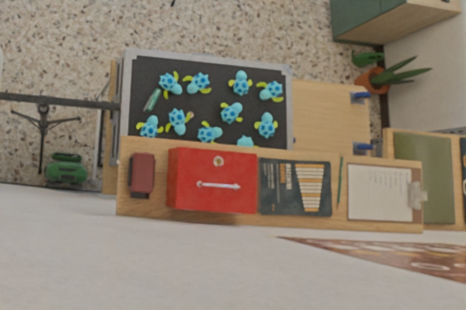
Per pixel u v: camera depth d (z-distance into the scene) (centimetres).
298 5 278.9
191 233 71.1
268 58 271.1
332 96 188.3
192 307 26.5
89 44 273.5
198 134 163.6
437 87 217.7
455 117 203.5
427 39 227.2
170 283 32.9
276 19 276.7
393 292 32.1
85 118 263.6
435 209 108.3
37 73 269.7
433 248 64.3
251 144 156.8
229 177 90.6
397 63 235.5
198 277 35.9
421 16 215.5
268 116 160.7
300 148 183.4
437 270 42.5
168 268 39.1
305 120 186.0
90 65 270.6
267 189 97.0
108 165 184.6
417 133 114.6
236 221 96.8
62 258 39.8
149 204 97.9
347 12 252.0
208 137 158.1
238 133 163.6
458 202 110.2
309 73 268.9
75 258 40.4
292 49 272.3
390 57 258.2
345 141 183.9
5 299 25.0
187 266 40.7
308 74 268.7
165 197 98.1
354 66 269.8
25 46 273.4
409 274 40.4
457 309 26.3
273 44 273.1
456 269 43.2
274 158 98.5
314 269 42.4
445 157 112.1
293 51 272.0
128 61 169.8
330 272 40.9
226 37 274.1
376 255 54.3
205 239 64.0
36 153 259.4
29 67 270.5
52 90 267.4
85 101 140.2
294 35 274.4
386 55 262.1
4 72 270.0
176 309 25.8
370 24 236.9
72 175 218.0
